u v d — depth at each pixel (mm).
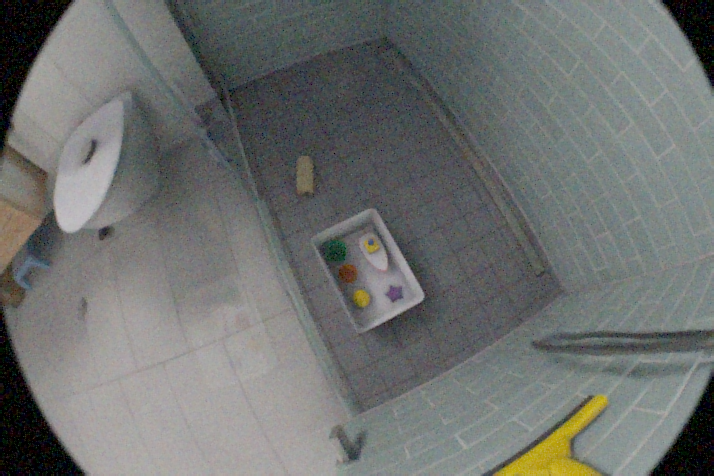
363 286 934
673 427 124
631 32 318
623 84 414
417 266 955
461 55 909
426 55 1114
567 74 555
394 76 1219
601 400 246
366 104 1163
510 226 998
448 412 561
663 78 305
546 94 658
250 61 1128
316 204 1023
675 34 213
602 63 439
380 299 921
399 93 1185
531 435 318
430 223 1001
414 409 675
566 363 462
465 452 370
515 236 988
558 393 382
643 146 436
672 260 435
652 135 399
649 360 270
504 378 580
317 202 1025
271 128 1129
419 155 1085
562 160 718
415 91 1190
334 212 1013
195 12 768
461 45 879
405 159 1079
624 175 523
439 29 932
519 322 892
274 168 1069
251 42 1036
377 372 851
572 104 589
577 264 816
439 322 898
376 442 562
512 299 917
